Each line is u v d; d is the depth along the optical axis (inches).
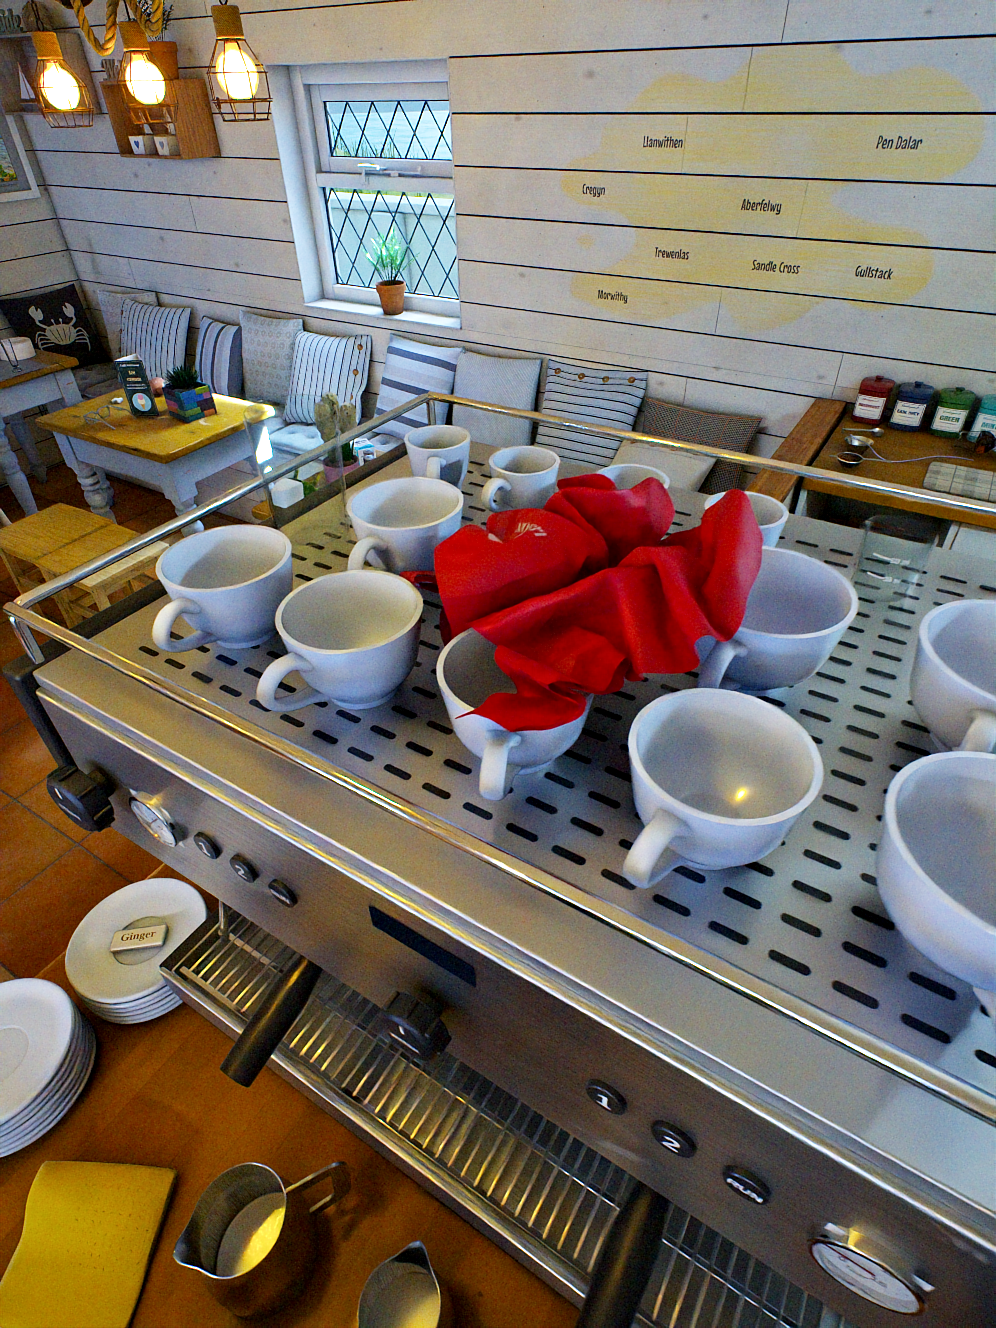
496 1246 26.11
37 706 20.59
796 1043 12.01
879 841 12.77
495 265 107.55
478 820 15.75
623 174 91.83
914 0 70.08
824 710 18.27
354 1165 28.14
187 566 20.78
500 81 93.46
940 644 17.48
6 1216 27.07
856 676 19.27
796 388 94.83
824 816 15.66
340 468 24.08
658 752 15.53
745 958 13.18
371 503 23.33
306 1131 29.09
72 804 20.14
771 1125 11.67
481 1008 15.51
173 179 131.14
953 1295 11.57
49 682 19.73
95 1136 29.08
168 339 145.22
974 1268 10.80
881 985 12.75
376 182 115.87
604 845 15.18
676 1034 12.17
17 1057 29.02
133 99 122.71
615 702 18.64
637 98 86.53
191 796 17.99
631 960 13.19
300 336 130.31
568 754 17.22
